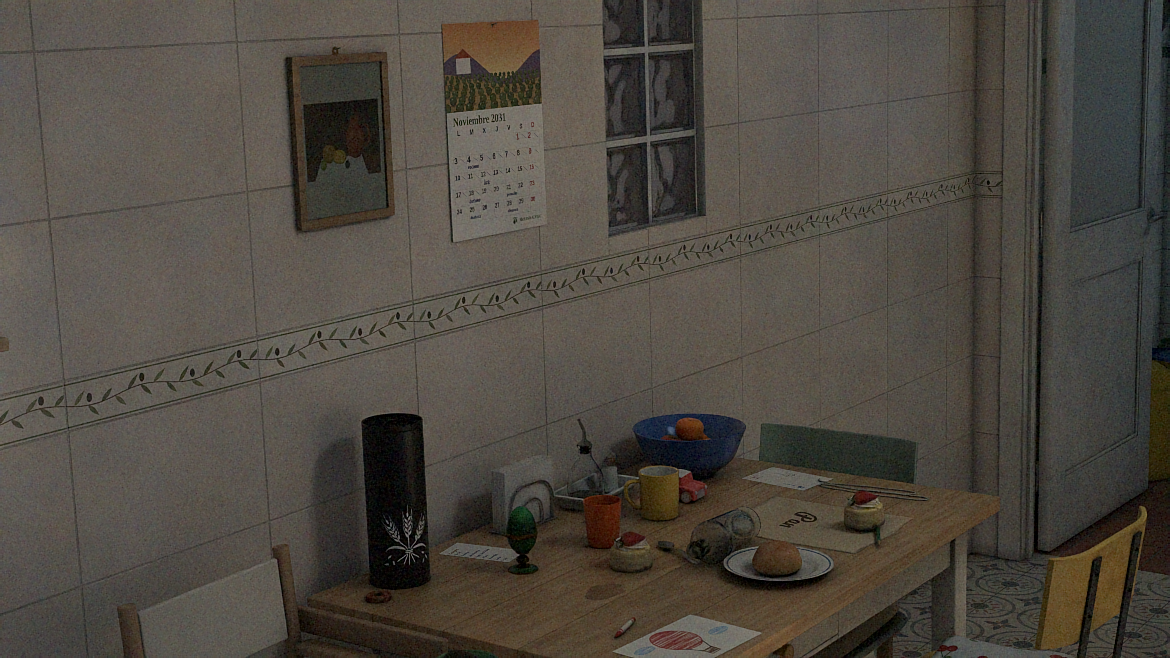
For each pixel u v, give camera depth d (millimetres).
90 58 2643
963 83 5211
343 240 3120
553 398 3673
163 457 2825
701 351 4137
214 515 2925
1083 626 3019
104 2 2656
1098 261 5625
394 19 3179
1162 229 6831
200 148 2833
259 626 2834
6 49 2524
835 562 3178
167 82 2767
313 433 3100
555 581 3122
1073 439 5622
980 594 5173
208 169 2850
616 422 3872
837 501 3561
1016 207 5266
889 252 4906
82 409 2686
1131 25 5706
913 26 4907
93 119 2657
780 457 3932
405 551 3096
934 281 5165
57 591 2678
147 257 2763
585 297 3738
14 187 2554
